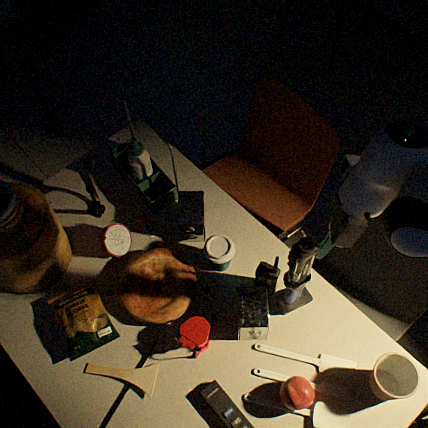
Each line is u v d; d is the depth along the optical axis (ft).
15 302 4.445
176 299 4.295
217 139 8.399
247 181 6.211
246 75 9.123
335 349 4.175
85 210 4.906
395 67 9.140
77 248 4.700
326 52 9.374
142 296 4.350
